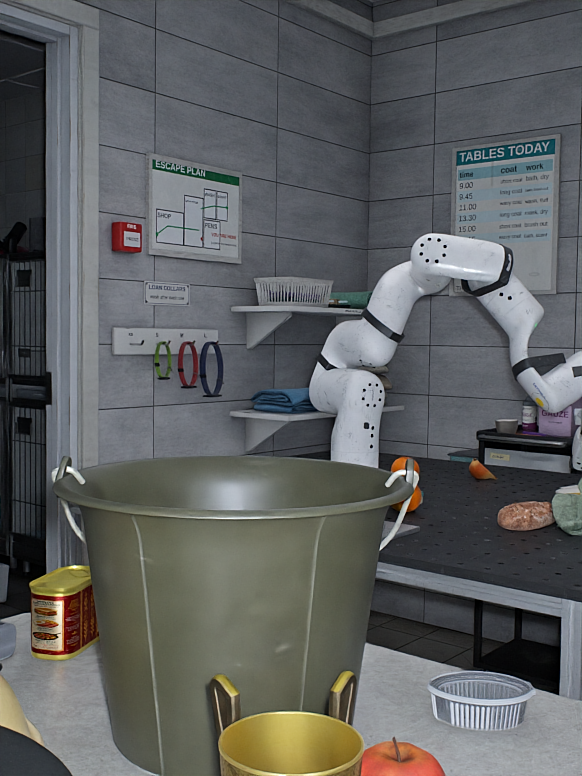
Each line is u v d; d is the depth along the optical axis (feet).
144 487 3.050
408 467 2.712
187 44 9.856
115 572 2.439
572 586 4.732
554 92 10.853
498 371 11.439
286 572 2.340
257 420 10.718
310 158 11.569
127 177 9.302
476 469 8.218
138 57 9.342
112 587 2.463
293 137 11.293
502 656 10.234
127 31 9.217
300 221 11.472
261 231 10.915
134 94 9.323
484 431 9.888
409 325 12.247
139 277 9.485
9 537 14.423
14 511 14.178
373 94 12.490
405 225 12.234
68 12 8.614
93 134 8.901
